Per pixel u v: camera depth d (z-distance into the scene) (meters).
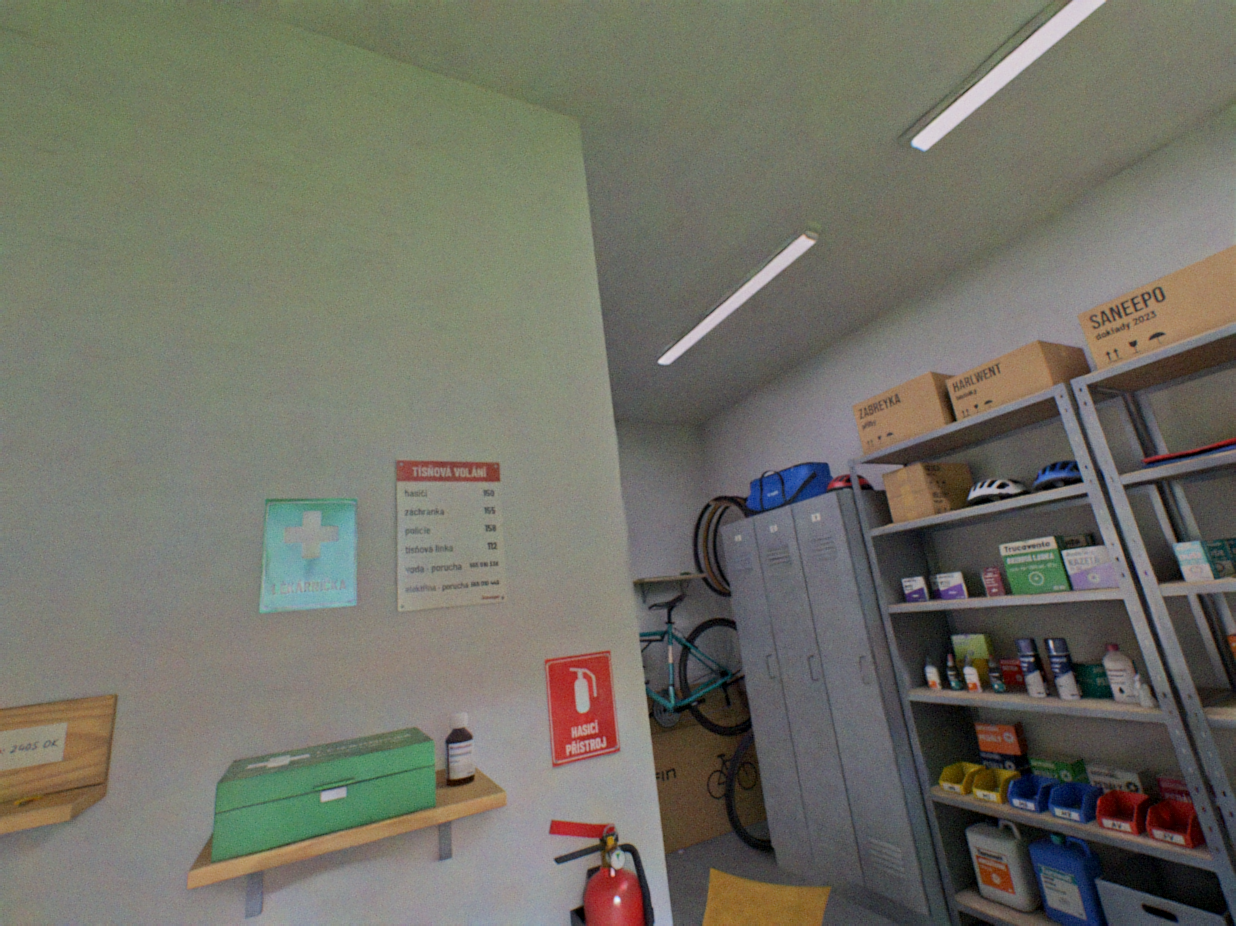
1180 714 1.611
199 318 1.032
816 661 2.679
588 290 1.457
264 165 1.168
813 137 1.779
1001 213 2.264
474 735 1.038
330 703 0.953
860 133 1.784
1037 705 1.930
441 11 1.298
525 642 1.128
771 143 1.784
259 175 1.158
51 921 0.746
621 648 1.216
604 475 1.320
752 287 2.486
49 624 0.827
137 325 0.985
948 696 2.209
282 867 0.865
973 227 2.335
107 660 0.844
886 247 2.405
